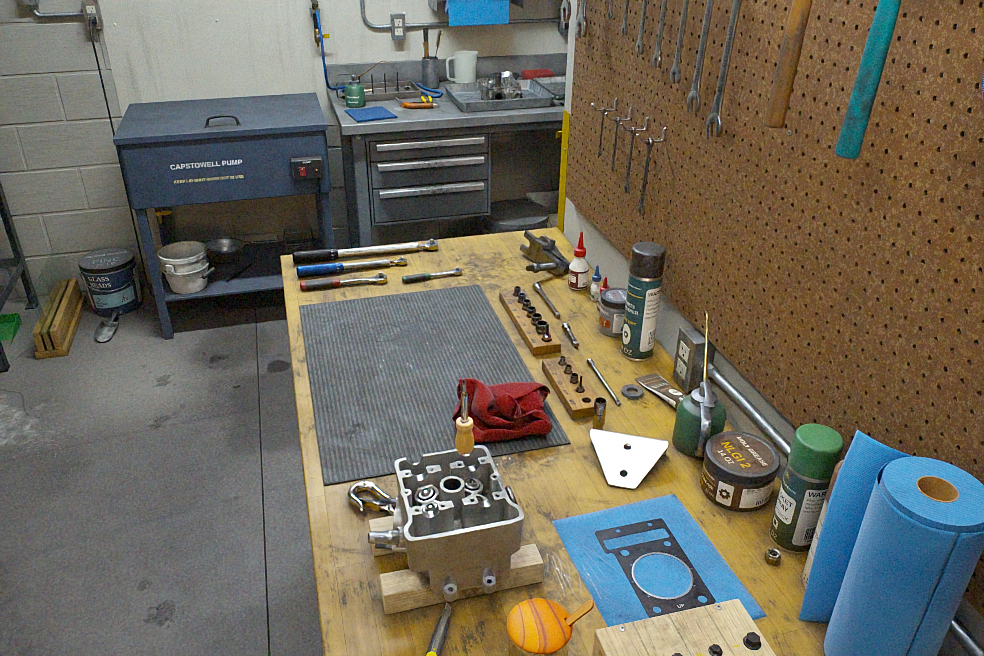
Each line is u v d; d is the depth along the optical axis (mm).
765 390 1269
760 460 1208
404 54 3609
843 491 971
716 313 1388
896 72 917
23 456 2697
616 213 1751
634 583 1087
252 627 2096
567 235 2139
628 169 1584
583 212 1943
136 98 3396
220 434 2814
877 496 859
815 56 1050
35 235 3564
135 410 2933
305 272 1885
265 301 3683
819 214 1085
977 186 830
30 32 3171
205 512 2471
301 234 3904
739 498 1198
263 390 3054
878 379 1013
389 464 1298
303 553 2327
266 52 3447
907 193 926
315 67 3532
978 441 871
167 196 3071
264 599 2178
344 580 1089
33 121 3334
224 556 2313
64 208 3541
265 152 3089
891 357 986
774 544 1154
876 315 1002
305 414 1421
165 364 3208
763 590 1079
